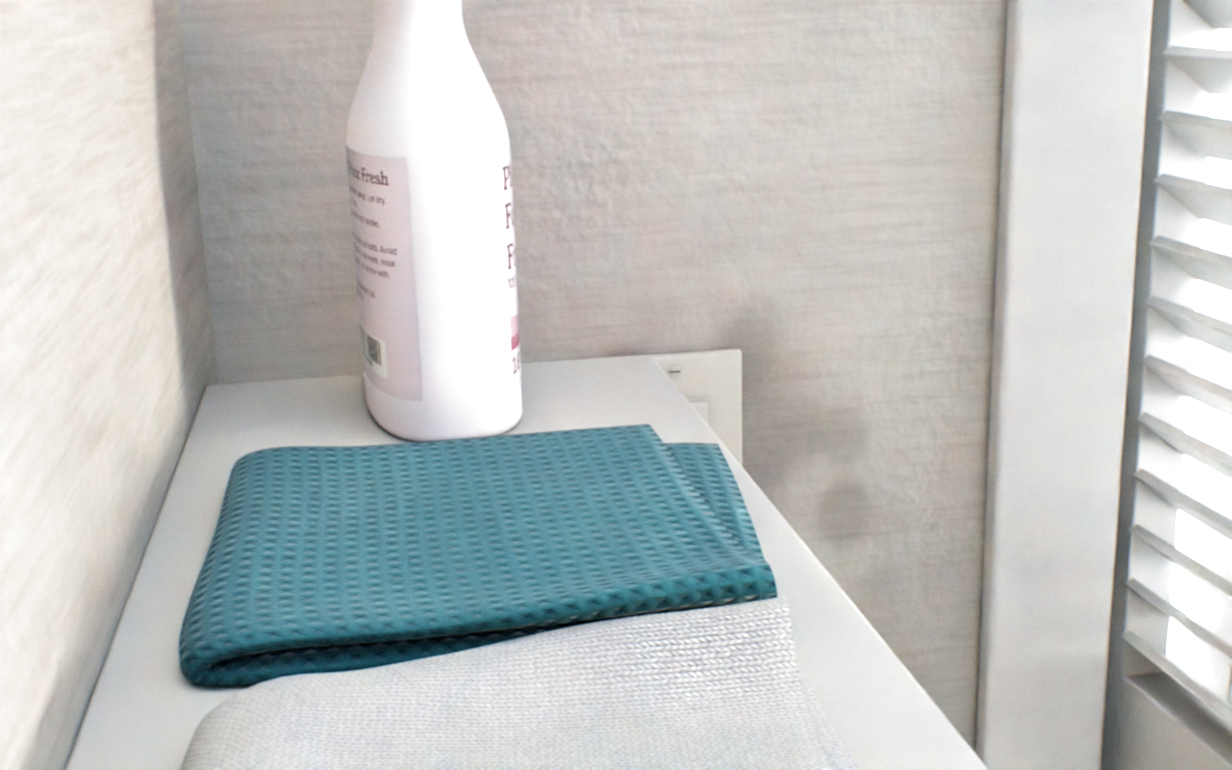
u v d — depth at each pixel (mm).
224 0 647
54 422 342
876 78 707
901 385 751
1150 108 747
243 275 680
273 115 664
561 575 392
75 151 391
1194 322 724
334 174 675
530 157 688
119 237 449
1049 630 784
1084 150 716
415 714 313
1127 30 704
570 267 705
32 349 326
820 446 752
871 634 379
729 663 327
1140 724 805
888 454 760
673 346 725
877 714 338
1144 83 713
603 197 699
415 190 519
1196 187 713
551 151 689
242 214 673
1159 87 737
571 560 403
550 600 369
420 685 321
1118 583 816
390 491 463
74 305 375
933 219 730
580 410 585
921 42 706
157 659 377
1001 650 783
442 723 312
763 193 712
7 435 299
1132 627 813
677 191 705
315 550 415
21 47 337
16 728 289
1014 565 770
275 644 358
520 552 410
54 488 337
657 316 719
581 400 599
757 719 317
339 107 668
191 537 461
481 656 331
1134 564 803
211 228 672
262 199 672
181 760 327
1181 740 766
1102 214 727
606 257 707
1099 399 753
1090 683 798
